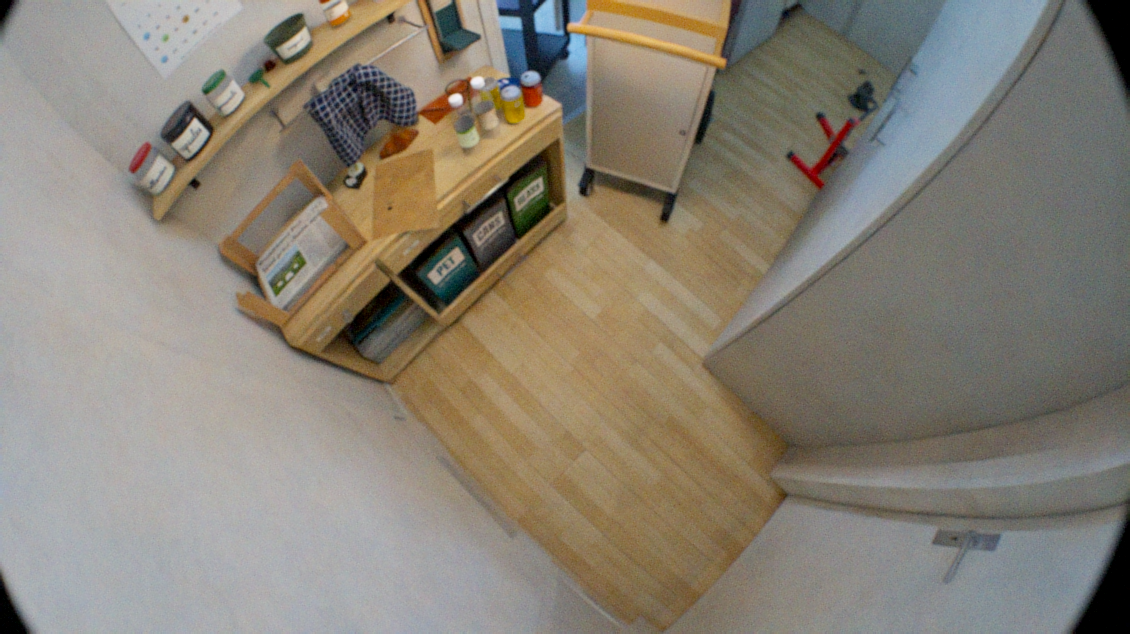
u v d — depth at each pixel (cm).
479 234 142.0
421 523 80.0
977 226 30.5
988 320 34.9
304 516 47.6
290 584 33.0
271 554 34.6
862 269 57.7
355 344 142.5
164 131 49.1
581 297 168.4
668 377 153.8
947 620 24.7
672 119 126.1
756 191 182.1
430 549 72.5
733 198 181.2
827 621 57.4
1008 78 14.1
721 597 108.9
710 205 180.4
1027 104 13.1
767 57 225.0
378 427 107.7
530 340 163.4
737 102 206.3
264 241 106.1
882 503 71.1
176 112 51.0
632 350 158.9
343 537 51.9
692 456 141.9
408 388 159.5
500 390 156.9
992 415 39.5
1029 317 25.7
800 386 103.4
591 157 165.1
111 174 44.1
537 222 169.4
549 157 145.0
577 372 157.4
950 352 46.3
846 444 99.6
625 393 153.0
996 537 26.6
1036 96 11.1
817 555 84.4
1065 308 17.3
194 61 50.6
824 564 78.0
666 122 128.7
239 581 26.1
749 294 163.3
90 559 8.8
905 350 57.9
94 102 31.1
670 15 87.6
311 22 69.7
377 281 105.5
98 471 16.4
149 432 28.3
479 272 165.2
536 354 161.1
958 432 51.1
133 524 17.3
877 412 77.0
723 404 148.0
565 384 156.0
